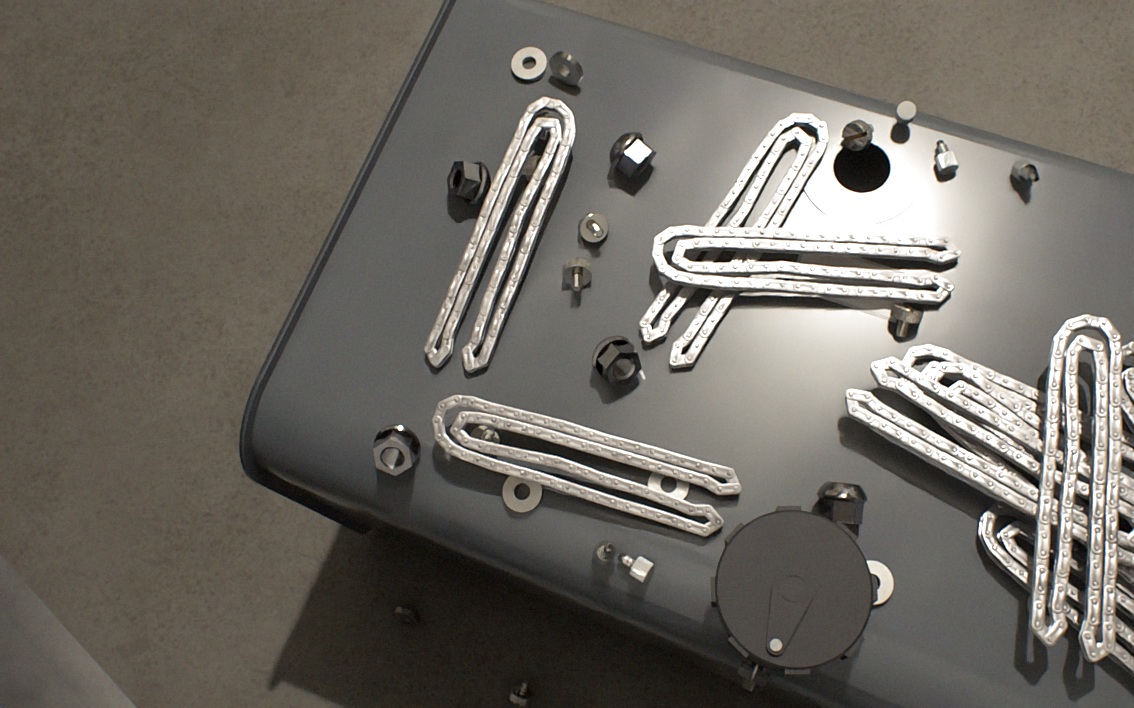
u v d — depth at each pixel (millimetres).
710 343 594
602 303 609
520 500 579
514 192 635
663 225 618
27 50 1030
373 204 644
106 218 966
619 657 804
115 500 888
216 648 842
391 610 834
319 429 610
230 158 969
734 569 518
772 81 636
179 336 924
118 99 1002
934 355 571
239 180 961
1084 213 591
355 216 643
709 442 579
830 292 583
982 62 908
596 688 799
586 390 595
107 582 868
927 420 568
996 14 920
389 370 612
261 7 1013
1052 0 917
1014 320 578
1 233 975
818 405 577
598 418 590
